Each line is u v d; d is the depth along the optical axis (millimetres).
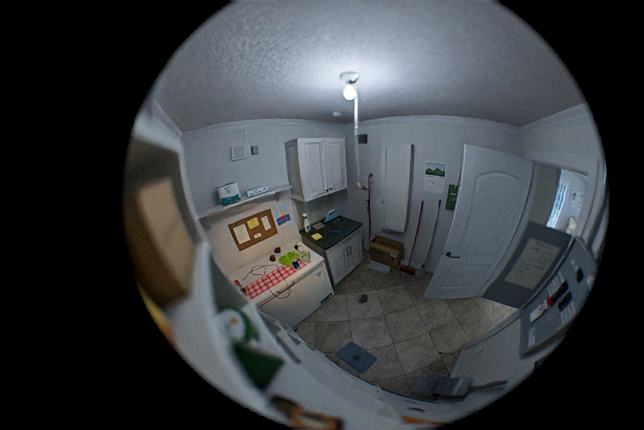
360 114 1499
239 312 222
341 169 1845
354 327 1238
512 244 965
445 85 572
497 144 1019
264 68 319
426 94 778
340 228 1906
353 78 569
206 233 771
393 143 1791
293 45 239
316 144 1433
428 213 1814
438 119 1326
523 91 233
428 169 1631
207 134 627
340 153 1768
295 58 328
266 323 373
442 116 1257
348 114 1474
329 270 1709
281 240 1609
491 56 164
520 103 356
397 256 2116
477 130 1116
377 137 1893
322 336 1075
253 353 92
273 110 911
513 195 825
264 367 88
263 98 623
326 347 933
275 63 316
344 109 1259
